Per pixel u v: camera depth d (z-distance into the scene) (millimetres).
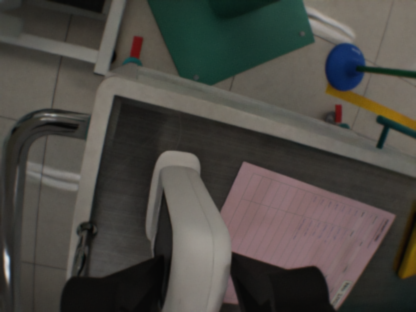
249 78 1111
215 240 143
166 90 207
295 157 263
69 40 923
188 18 981
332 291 336
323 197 285
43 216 1090
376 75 1237
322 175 277
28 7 854
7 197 223
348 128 1128
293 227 288
